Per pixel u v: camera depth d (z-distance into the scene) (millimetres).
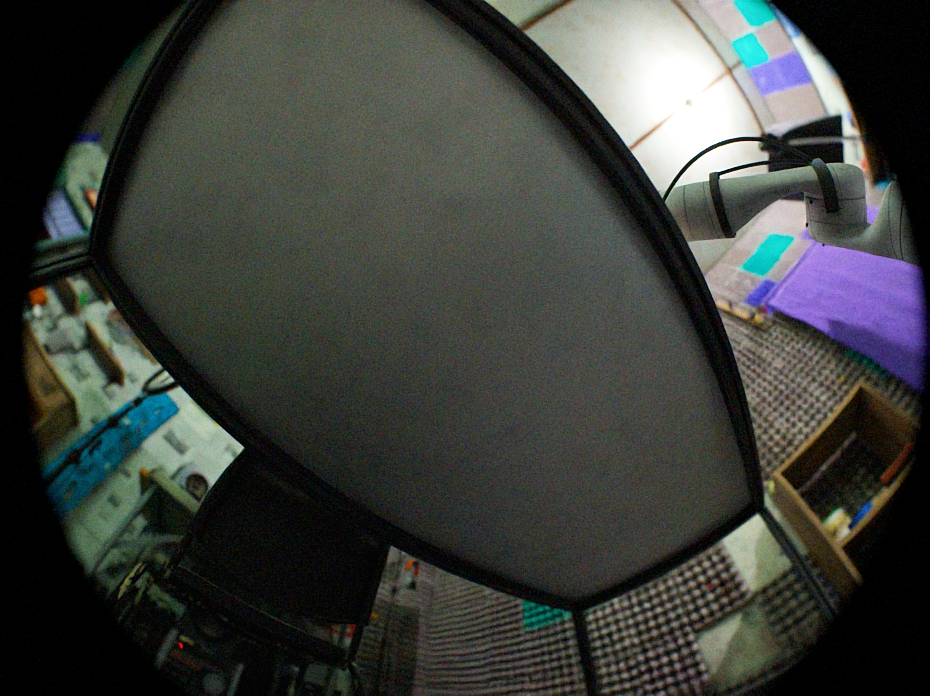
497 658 1206
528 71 232
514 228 335
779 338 1282
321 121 274
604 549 636
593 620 1089
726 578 790
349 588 481
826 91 813
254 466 504
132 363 1241
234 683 453
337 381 420
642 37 1372
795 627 422
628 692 677
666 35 1330
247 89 241
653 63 1468
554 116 278
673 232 300
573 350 400
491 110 277
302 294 365
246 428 451
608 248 343
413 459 483
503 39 215
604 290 365
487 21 209
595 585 748
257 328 384
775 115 1449
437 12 219
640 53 1442
